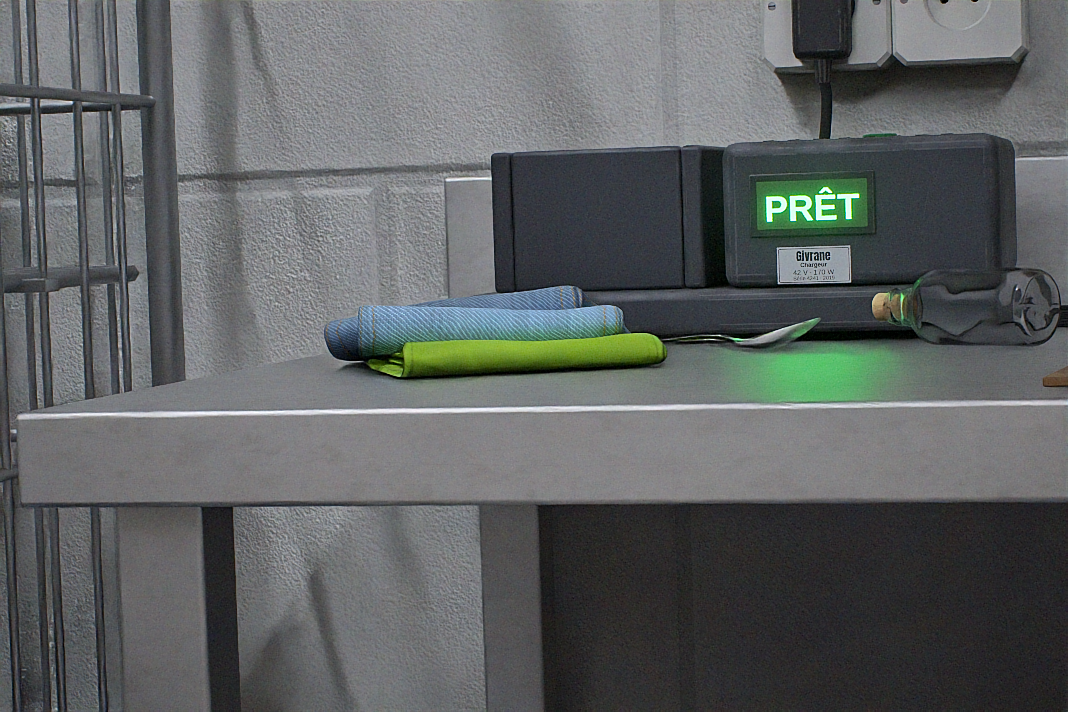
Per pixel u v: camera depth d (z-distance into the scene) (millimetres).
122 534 1102
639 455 1014
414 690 1764
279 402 1087
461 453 1032
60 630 1545
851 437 994
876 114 1663
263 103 1763
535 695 1666
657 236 1445
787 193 1402
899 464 990
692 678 1717
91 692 1822
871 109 1664
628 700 1728
